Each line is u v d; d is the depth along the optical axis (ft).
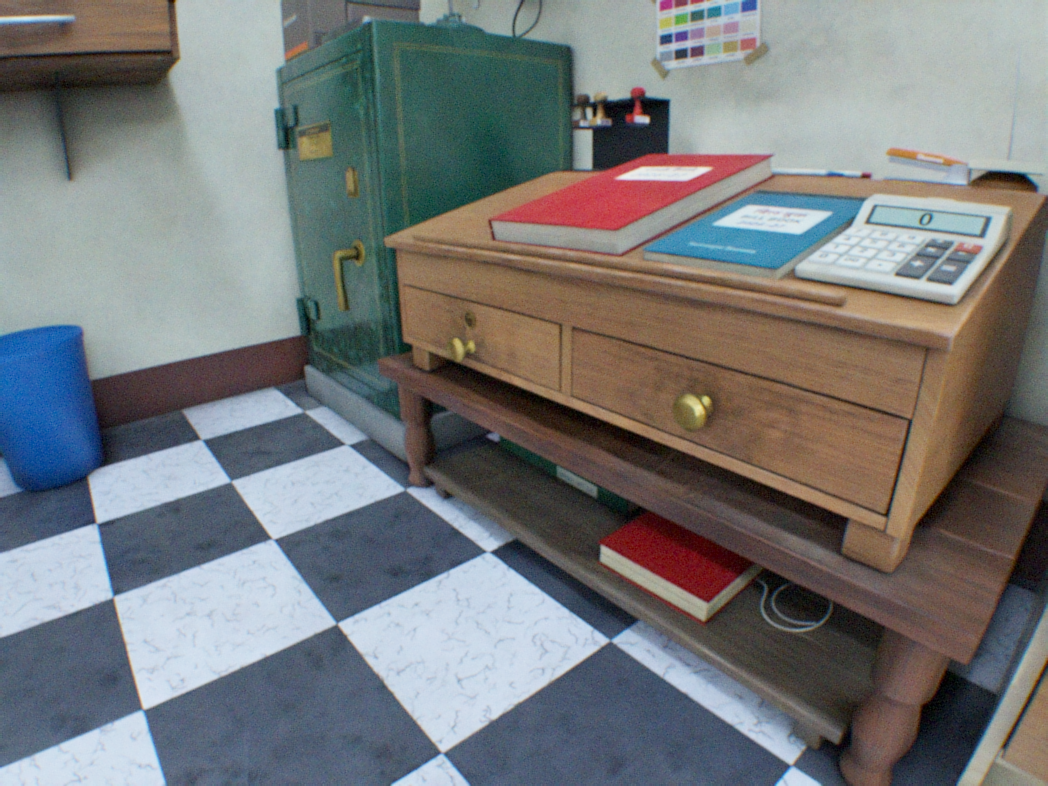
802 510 1.798
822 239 1.657
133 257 4.316
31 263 3.865
